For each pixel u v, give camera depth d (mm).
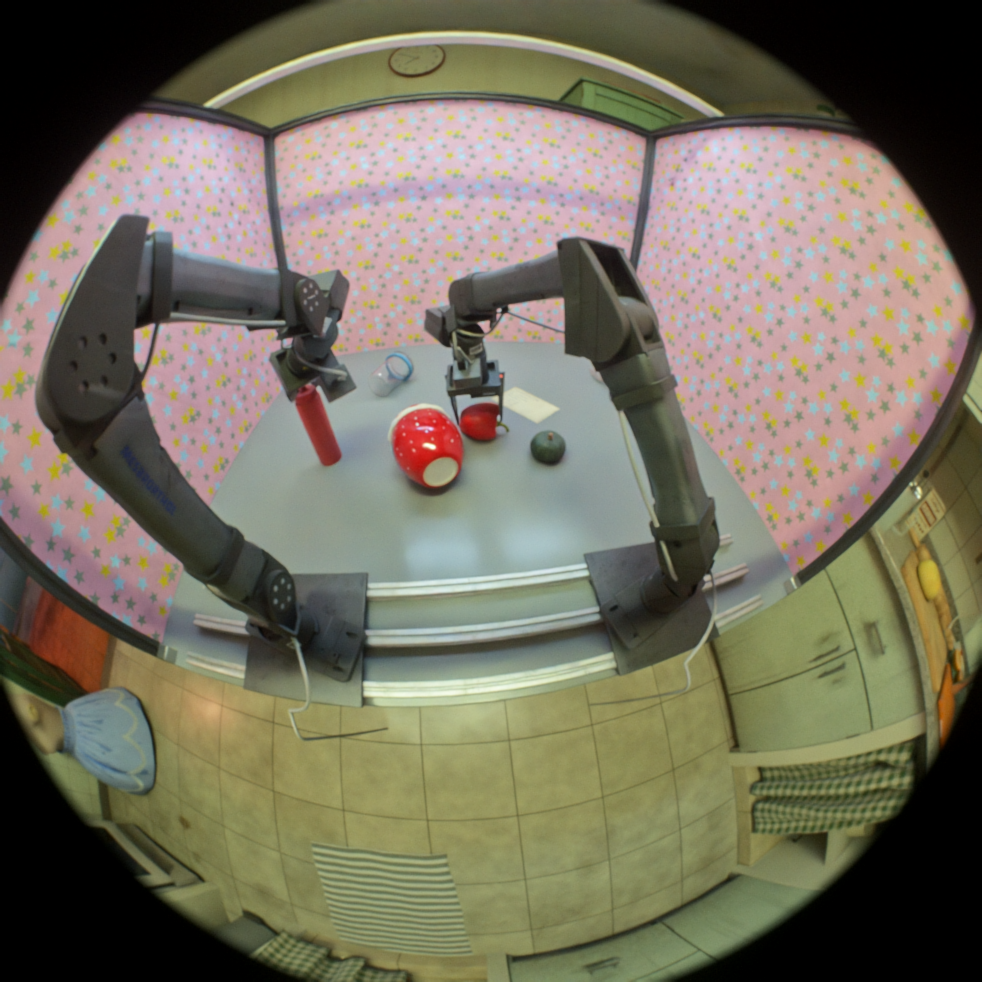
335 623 323
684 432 246
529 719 813
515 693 309
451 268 798
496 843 488
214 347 449
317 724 730
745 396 510
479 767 694
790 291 290
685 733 706
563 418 692
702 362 633
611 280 239
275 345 728
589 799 591
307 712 753
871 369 165
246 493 503
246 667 267
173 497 125
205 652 281
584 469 574
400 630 340
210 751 505
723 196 317
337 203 543
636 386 236
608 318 209
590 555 415
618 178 540
